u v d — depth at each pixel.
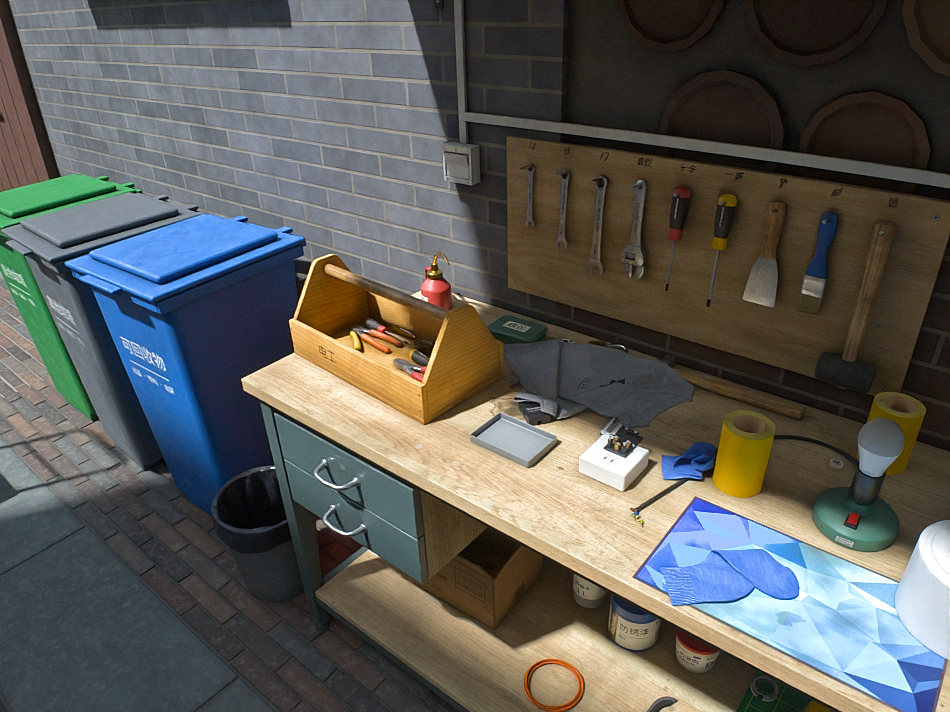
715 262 1.249
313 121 1.879
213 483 2.049
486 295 1.728
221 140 2.214
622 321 1.493
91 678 1.708
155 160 2.563
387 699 1.647
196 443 1.976
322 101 1.822
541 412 1.266
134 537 2.160
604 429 1.233
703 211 1.255
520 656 1.560
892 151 1.043
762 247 1.192
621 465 1.097
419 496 1.249
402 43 1.564
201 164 2.356
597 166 1.358
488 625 1.630
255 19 1.859
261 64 1.922
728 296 1.293
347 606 1.702
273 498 2.002
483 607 1.609
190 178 2.445
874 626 0.845
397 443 1.226
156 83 2.333
